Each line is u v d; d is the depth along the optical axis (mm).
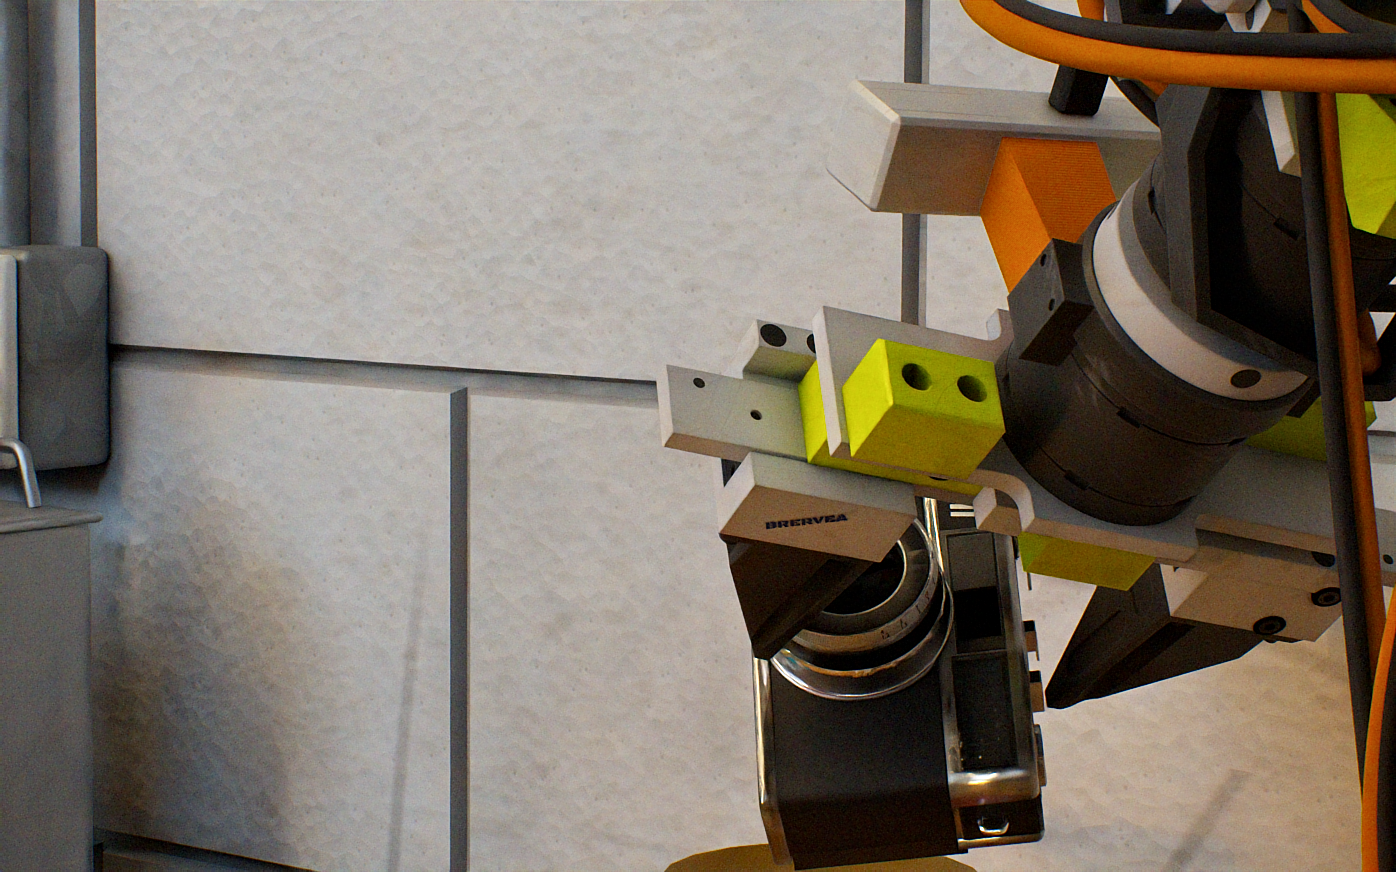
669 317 1156
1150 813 1051
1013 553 867
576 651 1192
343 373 1263
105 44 1321
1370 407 799
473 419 1214
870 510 769
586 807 1194
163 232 1308
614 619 1180
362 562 1253
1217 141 693
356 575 1256
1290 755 1019
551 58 1181
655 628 1169
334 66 1245
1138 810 1053
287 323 1269
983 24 587
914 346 745
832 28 1105
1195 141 686
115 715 1343
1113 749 1057
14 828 1200
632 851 1182
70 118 1336
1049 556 771
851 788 829
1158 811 1049
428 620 1235
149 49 1306
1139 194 728
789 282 1123
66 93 1337
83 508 1347
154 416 1318
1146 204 723
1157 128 820
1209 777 1037
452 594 1228
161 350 1322
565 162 1180
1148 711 1049
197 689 1313
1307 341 719
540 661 1202
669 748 1168
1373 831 527
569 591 1192
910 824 838
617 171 1166
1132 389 733
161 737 1327
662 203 1154
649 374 1163
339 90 1245
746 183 1131
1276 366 727
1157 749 1048
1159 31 531
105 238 1328
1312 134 580
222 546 1299
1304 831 1018
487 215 1204
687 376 767
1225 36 516
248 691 1295
